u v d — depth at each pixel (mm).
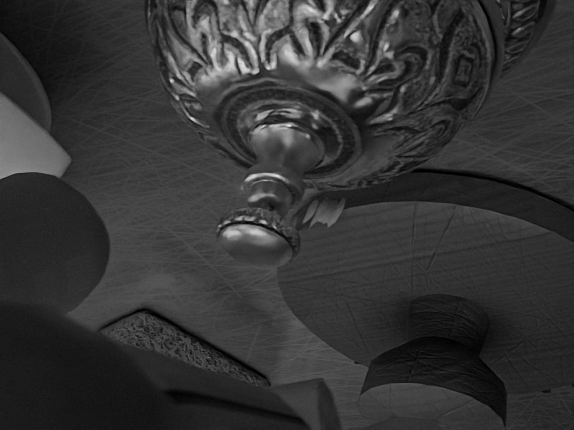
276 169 214
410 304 343
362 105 217
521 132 290
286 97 218
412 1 210
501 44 230
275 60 213
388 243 319
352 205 314
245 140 231
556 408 413
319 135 221
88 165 352
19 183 144
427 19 212
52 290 141
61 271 142
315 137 220
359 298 349
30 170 266
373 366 325
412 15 210
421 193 305
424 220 306
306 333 410
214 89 223
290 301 361
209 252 379
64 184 148
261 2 210
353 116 218
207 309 413
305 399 85
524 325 339
